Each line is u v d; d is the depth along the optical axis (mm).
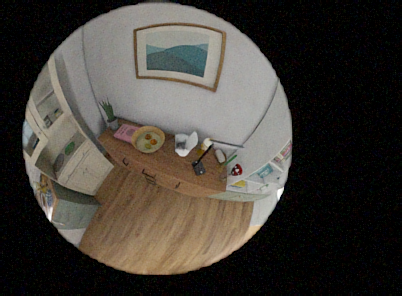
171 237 642
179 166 625
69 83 475
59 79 309
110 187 1144
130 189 1162
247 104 317
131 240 577
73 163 593
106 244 402
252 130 392
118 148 727
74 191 613
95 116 1100
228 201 886
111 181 1217
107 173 1215
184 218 850
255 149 328
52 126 306
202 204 964
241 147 229
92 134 1145
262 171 318
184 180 551
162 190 1170
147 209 966
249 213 497
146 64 446
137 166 789
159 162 649
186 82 444
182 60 350
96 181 979
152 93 624
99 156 981
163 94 595
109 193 1073
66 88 468
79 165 673
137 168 857
